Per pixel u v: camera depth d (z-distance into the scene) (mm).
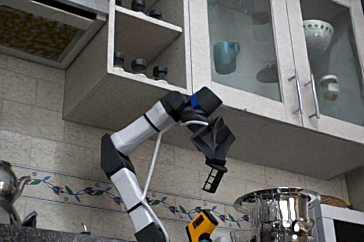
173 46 1917
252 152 2166
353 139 2107
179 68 1847
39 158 1794
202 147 1553
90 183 1852
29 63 1911
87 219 1796
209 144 1549
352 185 2468
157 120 1696
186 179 2059
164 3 2049
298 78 2010
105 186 1876
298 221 1608
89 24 1744
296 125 1978
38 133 1826
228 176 2168
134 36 1894
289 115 1976
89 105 1811
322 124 2049
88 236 1093
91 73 1749
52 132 1853
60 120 1886
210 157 1527
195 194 2053
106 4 1730
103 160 1691
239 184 2180
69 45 1837
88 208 1814
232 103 1855
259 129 1996
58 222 1742
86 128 1926
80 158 1869
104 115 1872
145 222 1565
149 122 1702
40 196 1745
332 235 1772
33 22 1733
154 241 1534
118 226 1843
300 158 2229
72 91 1862
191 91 1782
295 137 2061
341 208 1842
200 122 1591
